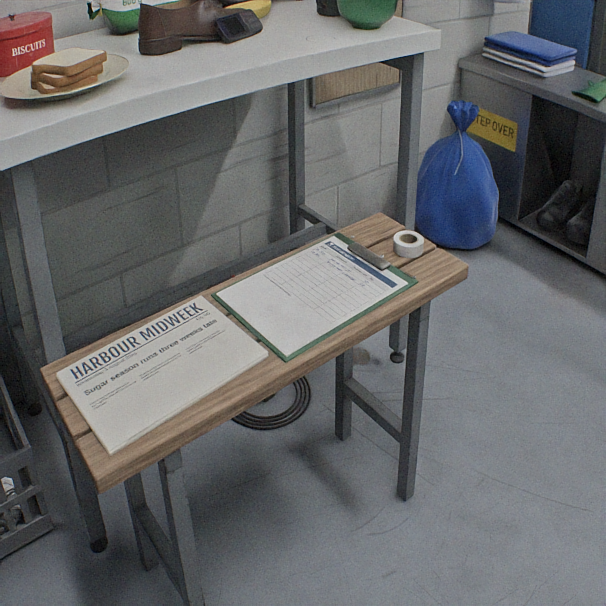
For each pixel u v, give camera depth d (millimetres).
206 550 1273
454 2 2242
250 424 1566
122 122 969
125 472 824
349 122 2088
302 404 1622
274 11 1520
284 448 1510
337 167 2119
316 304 1111
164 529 1307
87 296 1632
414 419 1301
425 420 1598
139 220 1672
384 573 1250
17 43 1093
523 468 1476
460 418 1606
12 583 1162
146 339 1016
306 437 1541
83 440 844
